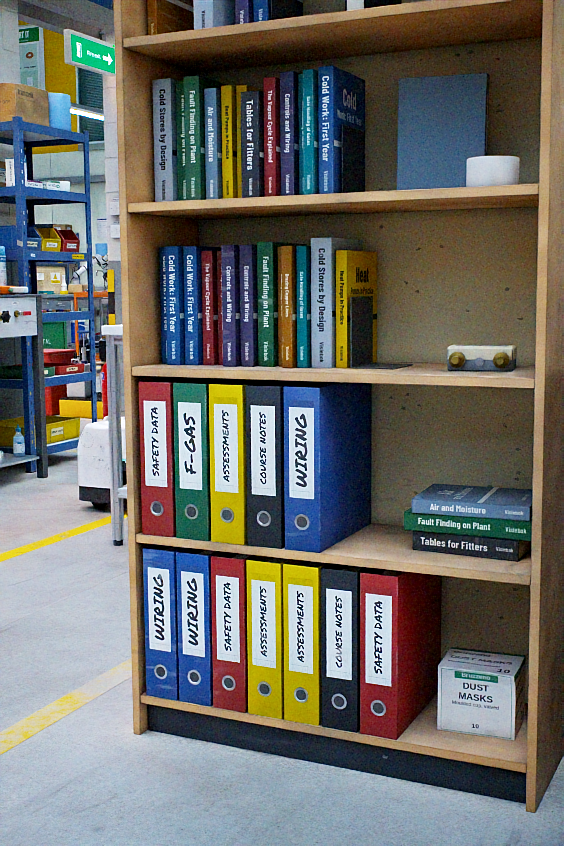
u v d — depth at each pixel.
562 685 2.150
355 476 2.244
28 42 16.840
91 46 6.481
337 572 2.077
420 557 2.048
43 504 4.793
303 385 2.160
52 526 4.350
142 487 2.245
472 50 2.134
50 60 16.748
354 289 2.147
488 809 1.977
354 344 2.136
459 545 2.060
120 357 7.336
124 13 2.138
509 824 1.922
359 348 2.162
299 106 2.108
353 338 2.130
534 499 1.892
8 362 6.108
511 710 2.053
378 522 2.339
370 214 2.264
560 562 2.069
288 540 2.114
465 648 2.194
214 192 2.182
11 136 5.873
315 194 2.004
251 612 2.169
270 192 2.130
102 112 14.716
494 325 2.180
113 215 7.226
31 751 2.242
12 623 3.098
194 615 2.227
